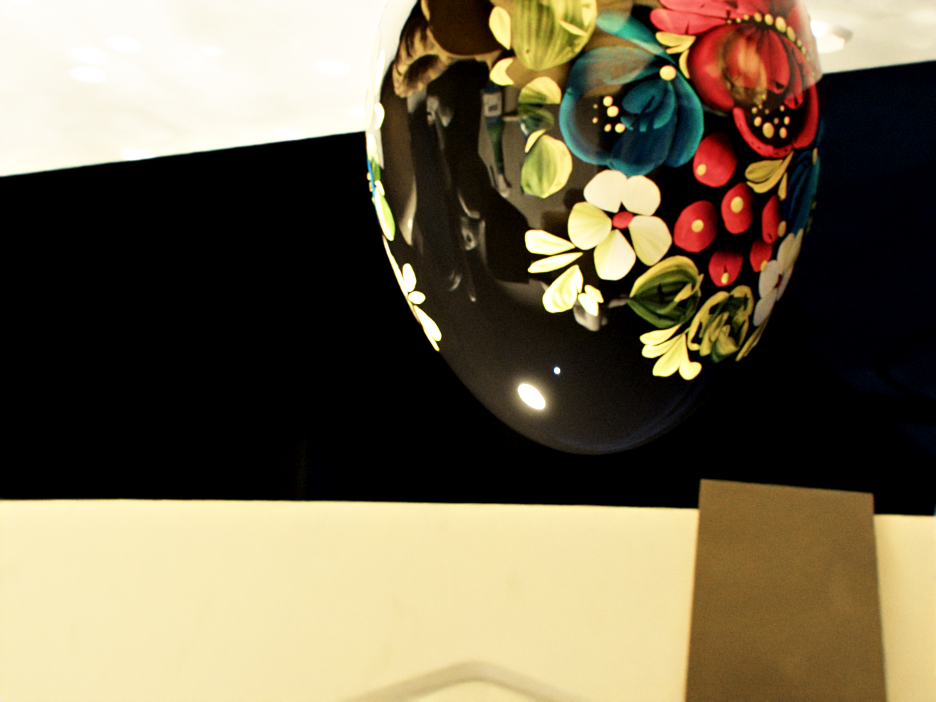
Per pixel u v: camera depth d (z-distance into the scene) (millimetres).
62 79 393
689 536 145
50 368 2701
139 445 2853
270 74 386
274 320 3150
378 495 2933
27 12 368
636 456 3871
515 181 239
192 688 131
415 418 3037
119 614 137
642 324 241
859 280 2931
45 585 140
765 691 127
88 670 132
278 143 2592
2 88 399
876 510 4149
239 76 388
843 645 132
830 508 147
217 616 137
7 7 366
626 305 240
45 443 2683
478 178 241
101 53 382
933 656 135
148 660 133
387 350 3351
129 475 2830
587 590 140
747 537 143
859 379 3357
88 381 2767
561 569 142
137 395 2856
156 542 144
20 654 134
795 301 3027
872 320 3086
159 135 416
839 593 137
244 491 2806
